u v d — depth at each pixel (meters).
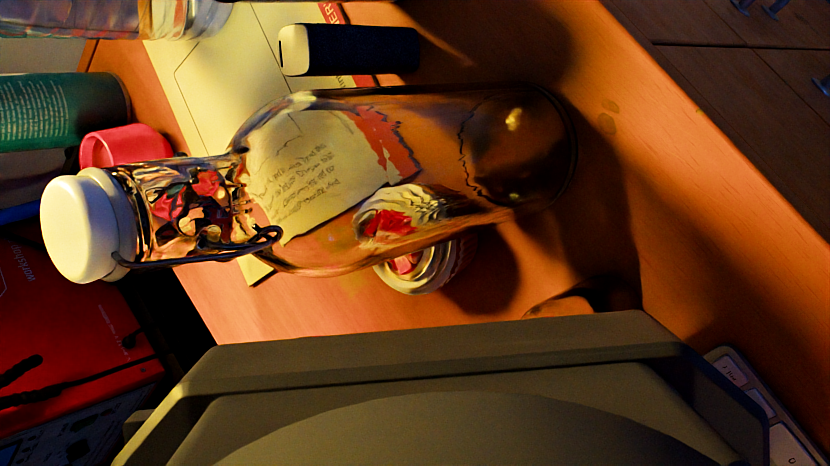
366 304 0.510
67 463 1.296
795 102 0.476
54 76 0.620
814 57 0.645
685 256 0.359
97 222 0.202
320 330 0.547
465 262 0.433
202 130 0.590
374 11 0.457
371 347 0.139
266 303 0.584
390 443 0.059
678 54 0.388
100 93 0.637
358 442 0.060
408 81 0.450
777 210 0.328
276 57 0.517
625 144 0.368
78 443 1.230
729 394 0.127
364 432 0.062
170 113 0.621
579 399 0.112
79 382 1.074
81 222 0.202
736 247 0.342
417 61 0.440
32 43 0.965
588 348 0.127
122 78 0.660
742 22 0.557
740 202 0.338
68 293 1.215
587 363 0.126
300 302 0.556
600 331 0.136
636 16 0.391
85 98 0.626
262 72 0.530
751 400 0.128
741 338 0.349
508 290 0.430
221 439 0.108
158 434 0.128
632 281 0.379
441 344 0.137
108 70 0.672
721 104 0.372
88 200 0.203
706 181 0.346
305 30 0.371
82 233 0.203
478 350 0.132
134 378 1.183
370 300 0.507
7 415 1.042
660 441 0.066
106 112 0.641
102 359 1.174
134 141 0.594
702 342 0.361
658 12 0.425
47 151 1.155
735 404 0.127
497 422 0.062
